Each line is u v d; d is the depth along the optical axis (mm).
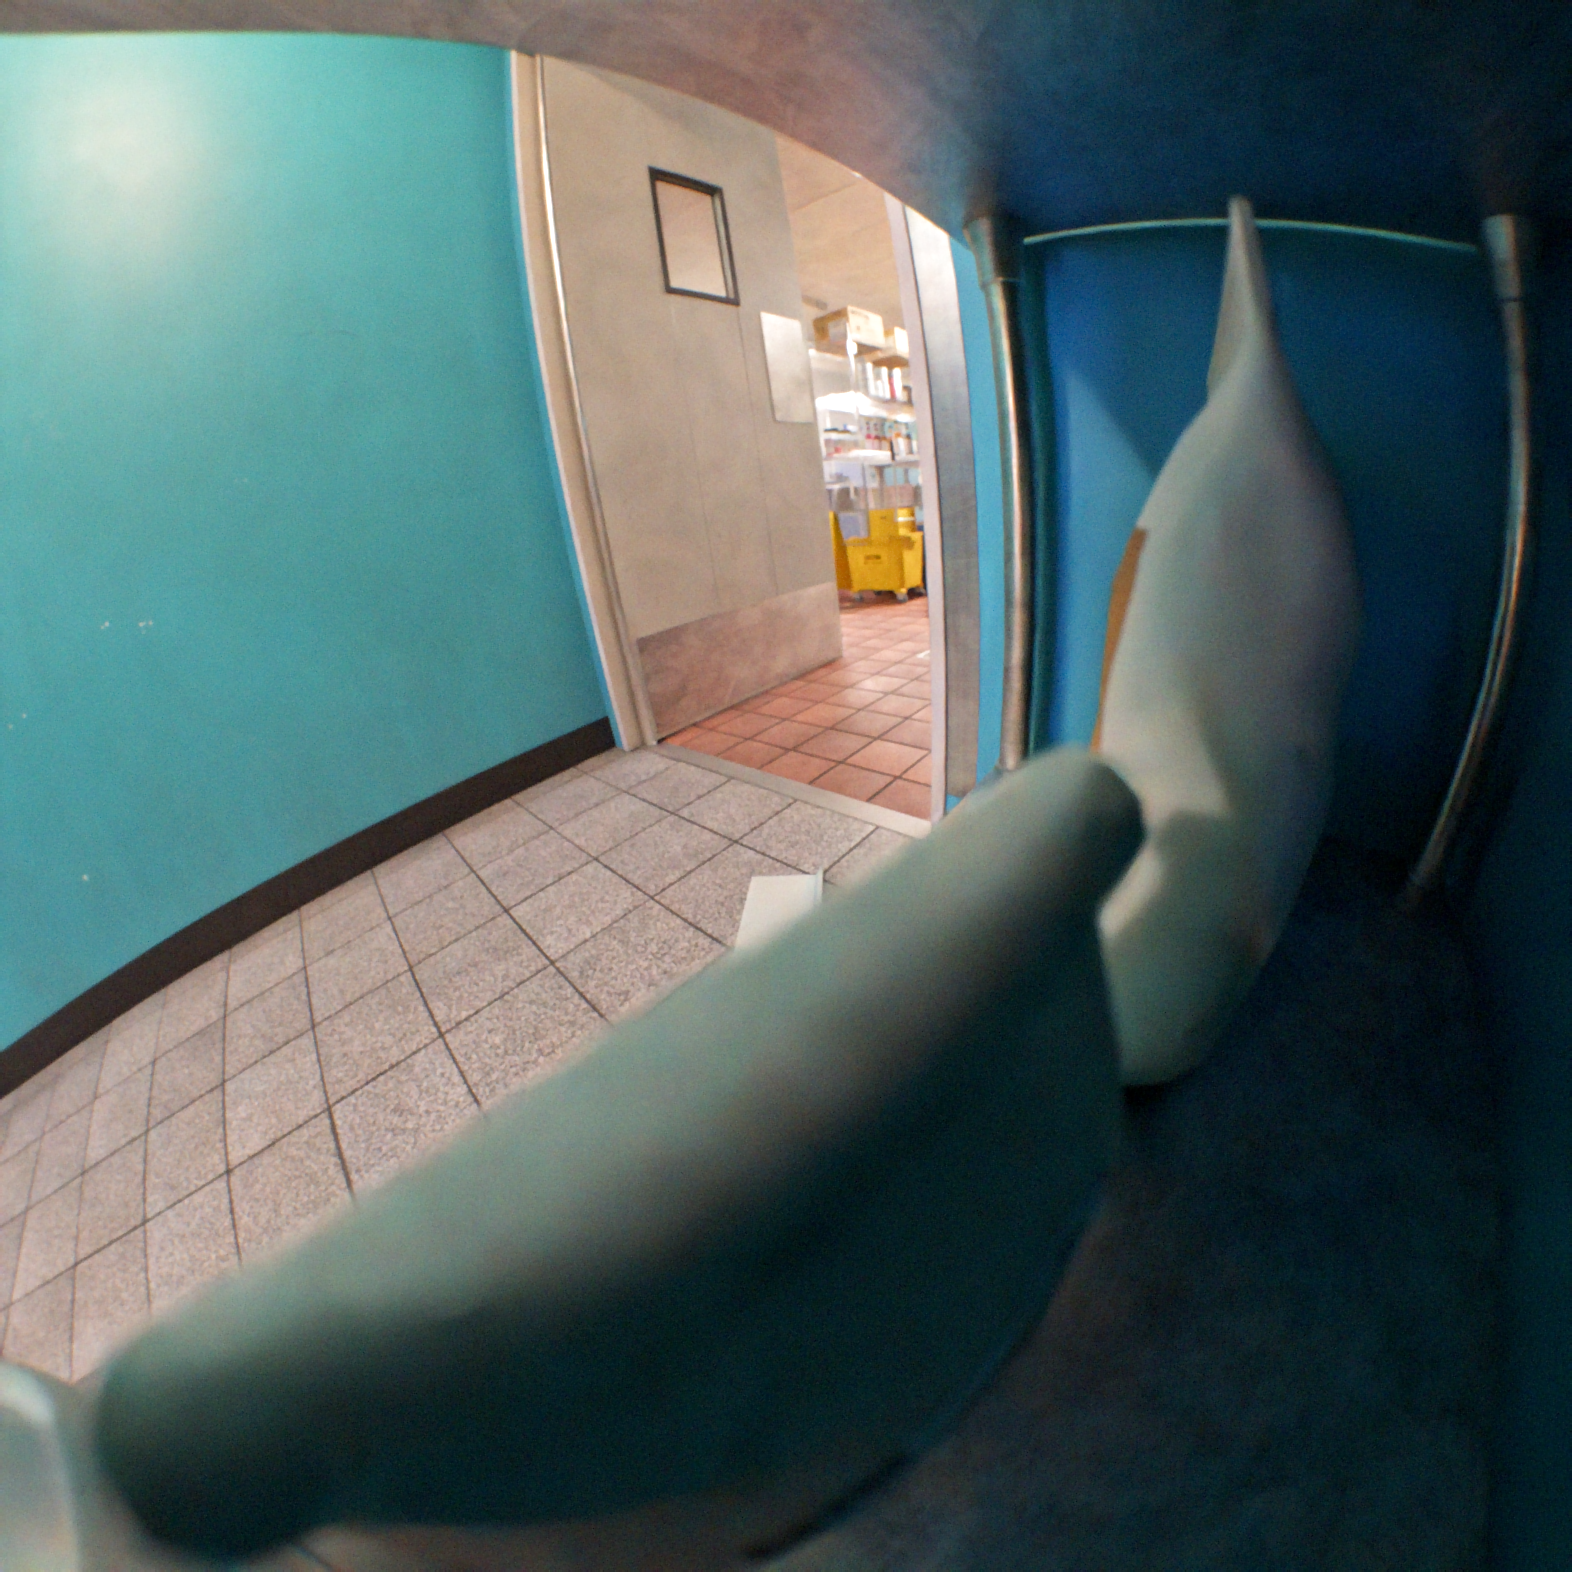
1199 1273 159
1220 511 133
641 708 1465
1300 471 107
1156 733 184
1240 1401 90
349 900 988
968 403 532
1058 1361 147
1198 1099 245
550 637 1330
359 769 1044
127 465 476
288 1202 394
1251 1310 129
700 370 1277
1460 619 256
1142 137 161
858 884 84
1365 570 321
